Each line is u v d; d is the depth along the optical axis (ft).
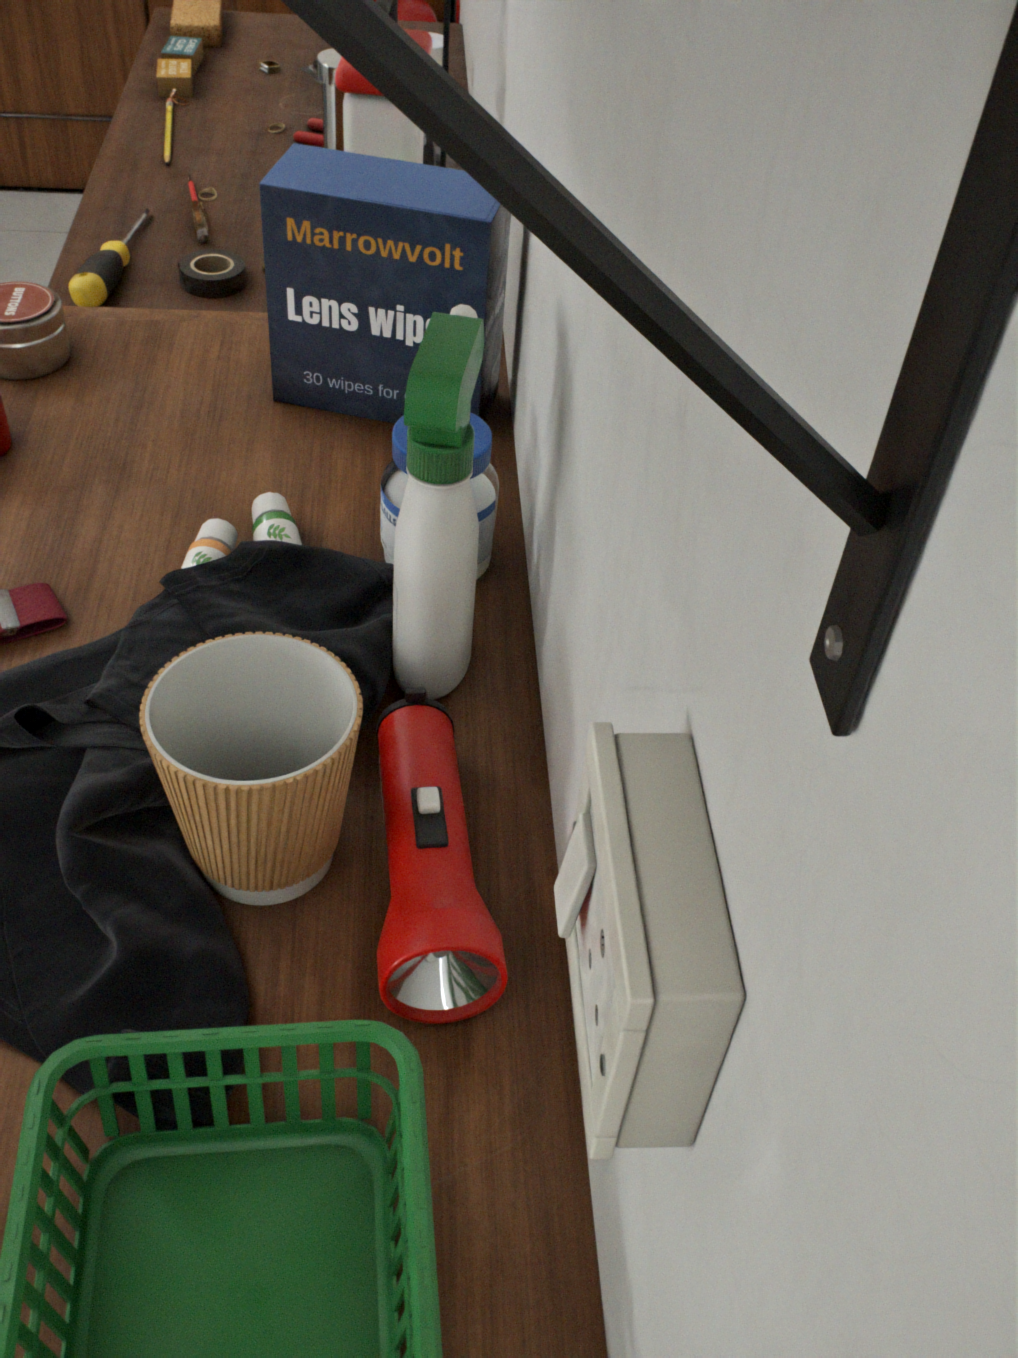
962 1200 0.677
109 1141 1.871
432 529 2.325
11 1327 1.501
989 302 0.625
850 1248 0.840
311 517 2.970
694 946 1.115
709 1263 1.205
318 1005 2.092
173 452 3.107
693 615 1.295
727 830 1.156
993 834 0.646
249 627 2.523
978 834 0.663
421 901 2.019
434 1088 2.005
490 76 4.198
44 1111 1.687
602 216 1.891
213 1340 1.724
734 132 1.156
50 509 2.925
